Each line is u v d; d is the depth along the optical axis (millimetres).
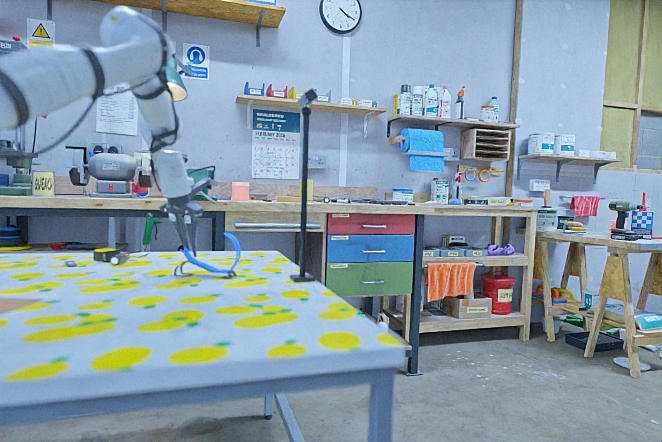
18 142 1893
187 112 2480
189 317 794
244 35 2544
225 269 1194
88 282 1061
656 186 3505
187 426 1682
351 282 2080
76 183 1809
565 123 3188
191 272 1231
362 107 2614
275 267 1356
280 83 2626
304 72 2665
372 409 693
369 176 2842
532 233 2790
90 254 1506
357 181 2819
